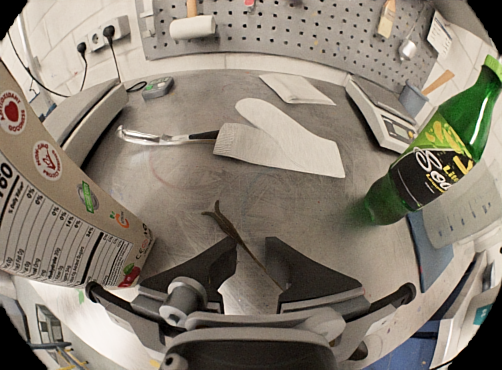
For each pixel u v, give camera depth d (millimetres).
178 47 329
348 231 151
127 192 163
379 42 248
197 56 378
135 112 262
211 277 81
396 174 109
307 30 284
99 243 61
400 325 67
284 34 304
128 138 189
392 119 237
